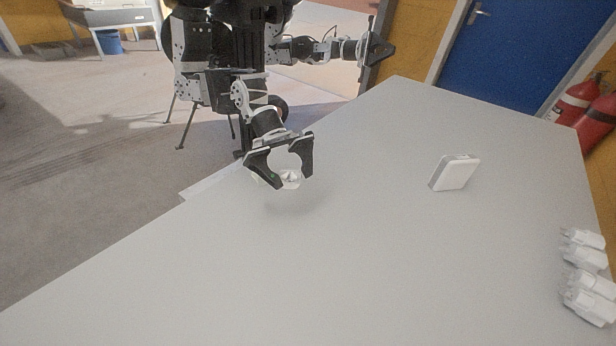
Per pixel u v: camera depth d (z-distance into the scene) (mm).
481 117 1008
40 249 1272
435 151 783
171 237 469
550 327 413
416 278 454
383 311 405
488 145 844
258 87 482
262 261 450
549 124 1020
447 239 528
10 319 350
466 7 1979
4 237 1301
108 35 3195
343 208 565
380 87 1149
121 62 3187
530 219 597
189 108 2484
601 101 1220
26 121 2063
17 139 1885
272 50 836
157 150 1948
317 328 378
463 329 397
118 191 1603
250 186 589
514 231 564
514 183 698
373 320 394
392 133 842
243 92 468
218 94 529
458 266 482
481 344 383
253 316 381
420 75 2311
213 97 550
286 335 367
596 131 1256
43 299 372
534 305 438
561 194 681
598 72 1489
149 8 3311
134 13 3205
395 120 916
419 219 563
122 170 1748
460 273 471
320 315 392
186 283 408
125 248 444
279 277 431
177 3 543
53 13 3113
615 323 429
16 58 2963
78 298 377
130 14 3176
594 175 1207
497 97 2195
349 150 741
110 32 3378
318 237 500
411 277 455
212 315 377
